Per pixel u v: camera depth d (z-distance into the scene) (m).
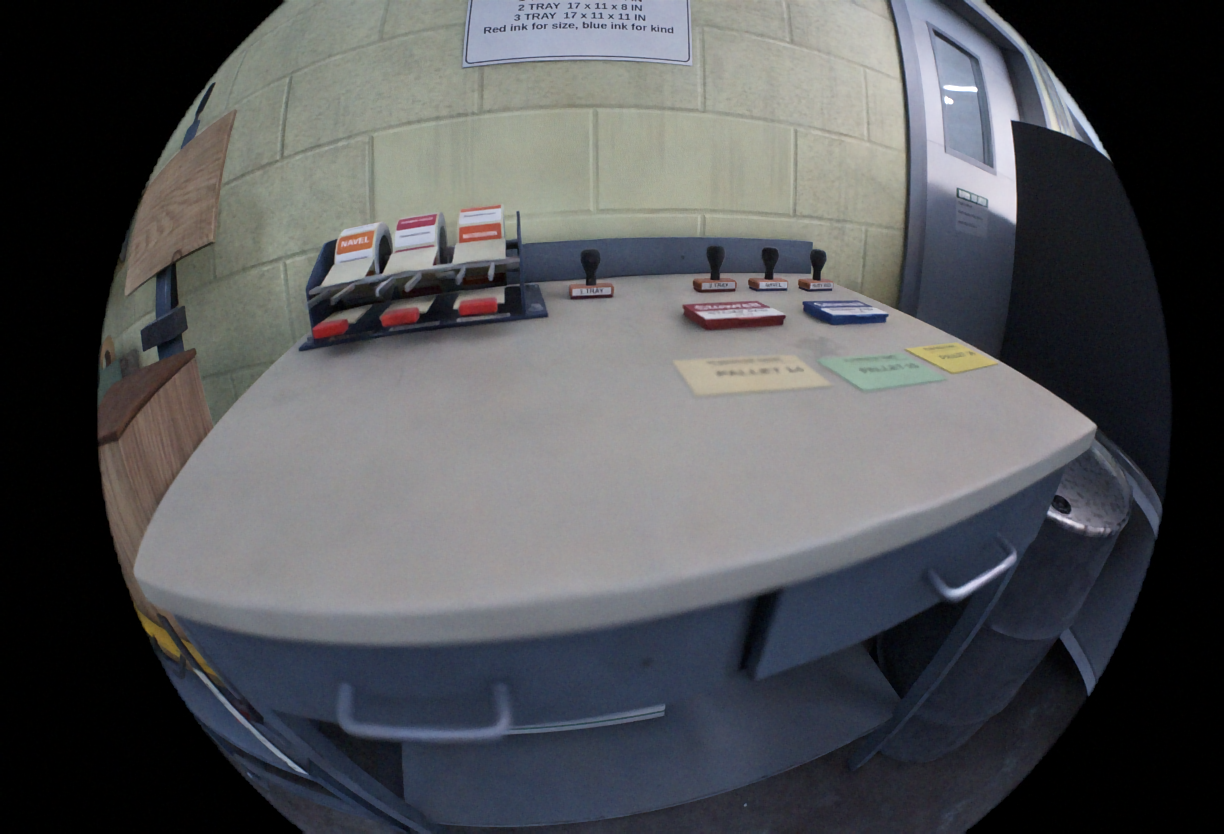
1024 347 0.947
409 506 0.261
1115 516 0.418
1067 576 0.437
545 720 0.285
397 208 0.727
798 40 0.732
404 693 0.244
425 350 0.512
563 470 0.300
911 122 0.849
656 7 0.655
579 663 0.260
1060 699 0.622
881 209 0.948
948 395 0.402
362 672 0.228
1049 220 0.746
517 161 0.749
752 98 0.783
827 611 0.303
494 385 0.420
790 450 0.319
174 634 0.206
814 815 0.657
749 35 0.715
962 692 0.604
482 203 0.767
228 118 0.403
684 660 0.283
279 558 0.206
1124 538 0.862
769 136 0.825
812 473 0.293
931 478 0.280
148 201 0.350
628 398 0.394
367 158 0.668
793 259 0.925
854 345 0.526
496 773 0.585
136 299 0.539
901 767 0.715
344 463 0.299
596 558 0.230
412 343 0.538
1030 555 0.488
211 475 0.268
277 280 0.705
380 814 0.505
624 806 0.544
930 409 0.374
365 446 0.321
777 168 0.859
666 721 0.704
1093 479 0.525
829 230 0.943
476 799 0.528
